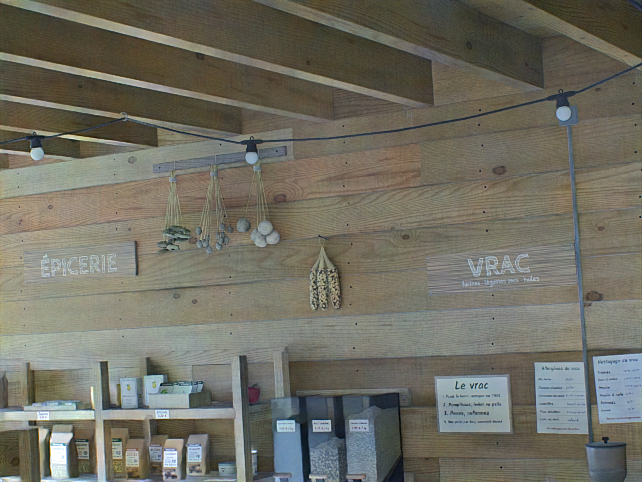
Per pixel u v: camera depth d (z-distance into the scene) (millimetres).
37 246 6179
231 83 4699
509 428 4875
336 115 5325
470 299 4986
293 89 5075
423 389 5085
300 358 5388
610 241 4701
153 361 5755
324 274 5241
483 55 4366
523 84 4717
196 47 3770
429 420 5068
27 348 6201
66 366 6025
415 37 3915
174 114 5163
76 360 5993
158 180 5804
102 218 5972
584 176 4757
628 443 4649
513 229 4901
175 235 5629
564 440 4776
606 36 4035
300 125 5417
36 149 4408
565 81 4807
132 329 5864
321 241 5347
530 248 4841
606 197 4711
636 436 4634
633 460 4636
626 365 4654
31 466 3930
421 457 5096
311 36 4300
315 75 4311
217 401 5570
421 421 5086
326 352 5323
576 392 4750
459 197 5020
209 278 5644
